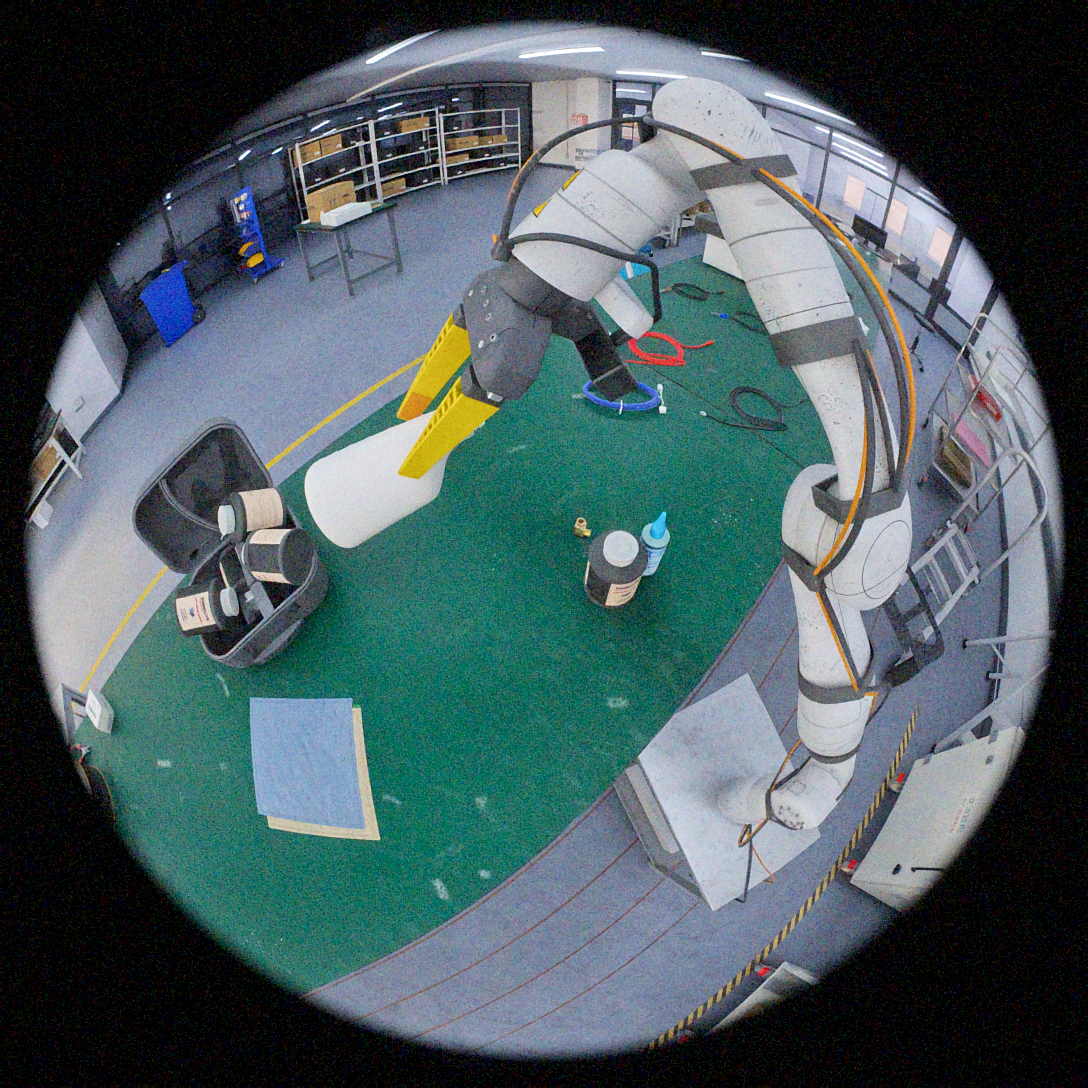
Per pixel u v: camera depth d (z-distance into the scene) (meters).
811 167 5.508
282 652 0.658
